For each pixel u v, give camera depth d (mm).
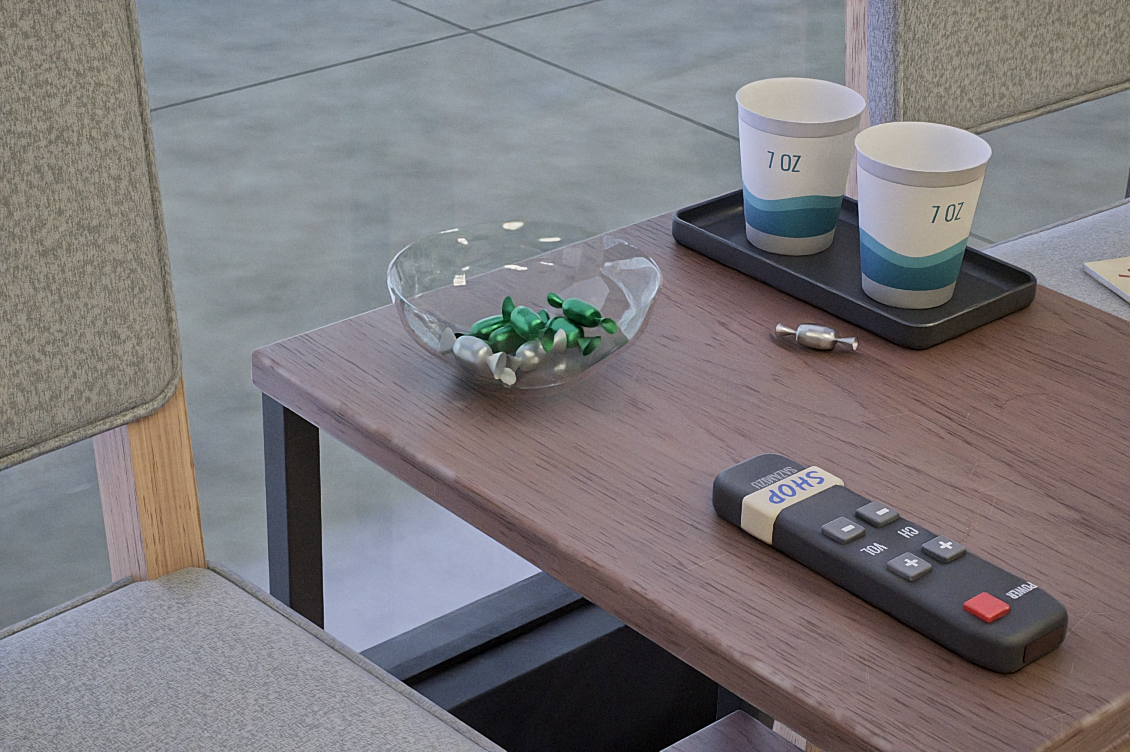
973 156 1180
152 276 1025
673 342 1148
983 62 1379
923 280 1171
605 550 964
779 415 1079
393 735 964
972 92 1383
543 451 1041
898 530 949
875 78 1356
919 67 1350
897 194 1146
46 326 987
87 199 985
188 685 995
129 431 1051
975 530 987
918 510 1002
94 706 984
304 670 1009
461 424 1063
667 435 1058
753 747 1460
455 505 1023
